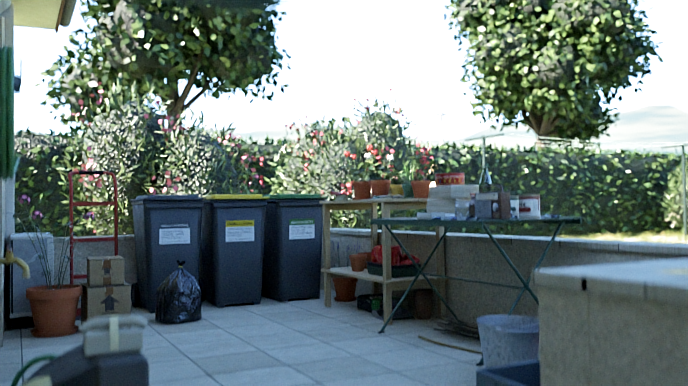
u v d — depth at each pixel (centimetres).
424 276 427.3
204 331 430.0
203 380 306.2
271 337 405.9
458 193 414.1
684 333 157.3
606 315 178.0
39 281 451.7
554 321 195.2
